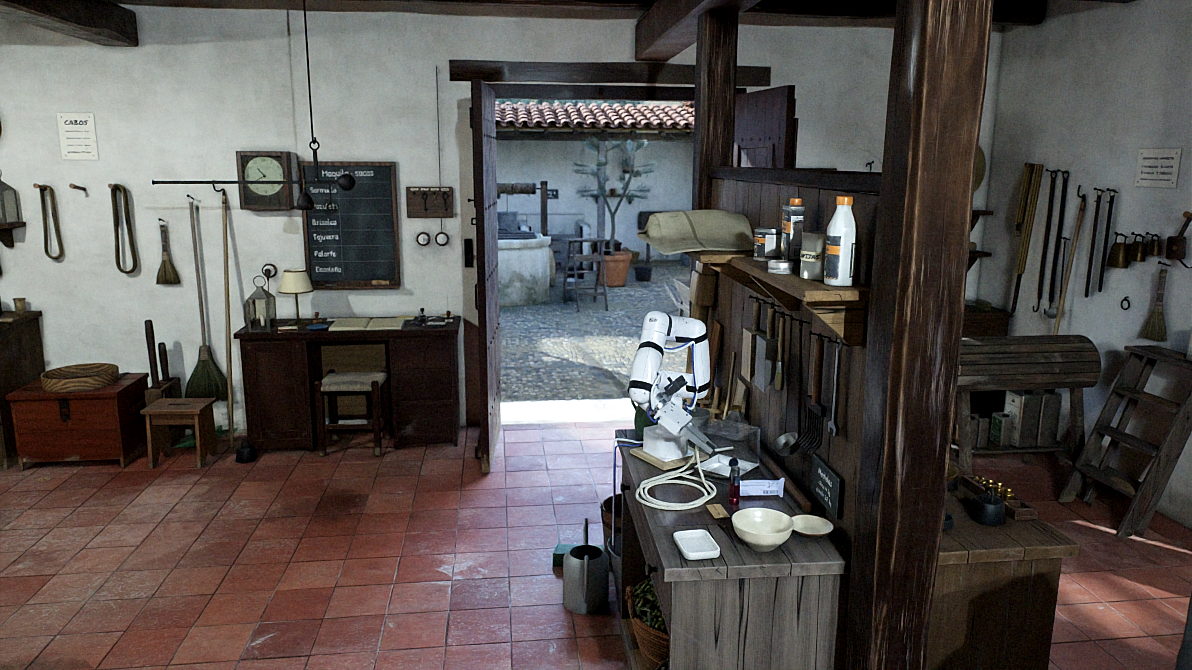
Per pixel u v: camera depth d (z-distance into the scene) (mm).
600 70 5300
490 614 3322
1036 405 4601
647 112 13441
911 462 1803
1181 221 4169
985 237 5839
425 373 5124
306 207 3953
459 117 5251
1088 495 4399
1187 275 4138
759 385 2745
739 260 2490
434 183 5314
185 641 3124
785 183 2607
